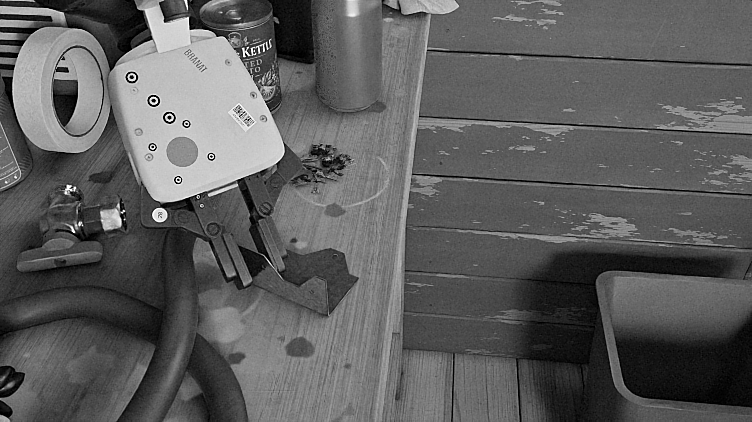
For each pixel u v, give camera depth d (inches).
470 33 42.85
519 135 47.13
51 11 24.72
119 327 18.77
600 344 47.49
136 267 20.57
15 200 23.08
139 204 22.87
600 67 43.32
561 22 41.75
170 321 16.67
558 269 54.54
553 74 43.98
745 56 41.81
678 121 45.10
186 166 18.23
